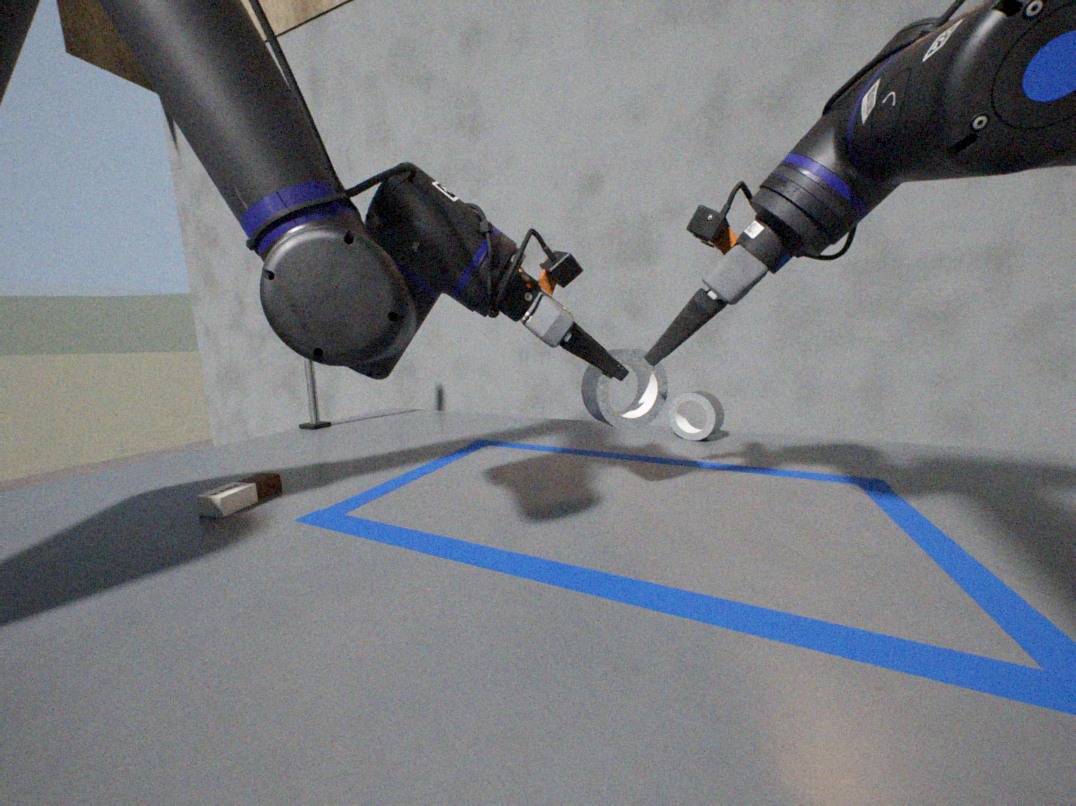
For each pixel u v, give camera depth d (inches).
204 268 74.55
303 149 11.39
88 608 13.97
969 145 9.22
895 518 19.83
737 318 40.79
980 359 33.99
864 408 37.76
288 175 11.05
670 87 39.86
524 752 8.82
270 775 8.44
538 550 17.36
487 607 13.68
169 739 9.25
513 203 48.37
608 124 42.69
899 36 13.09
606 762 8.59
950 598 13.75
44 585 15.38
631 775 8.32
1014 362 33.19
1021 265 32.12
